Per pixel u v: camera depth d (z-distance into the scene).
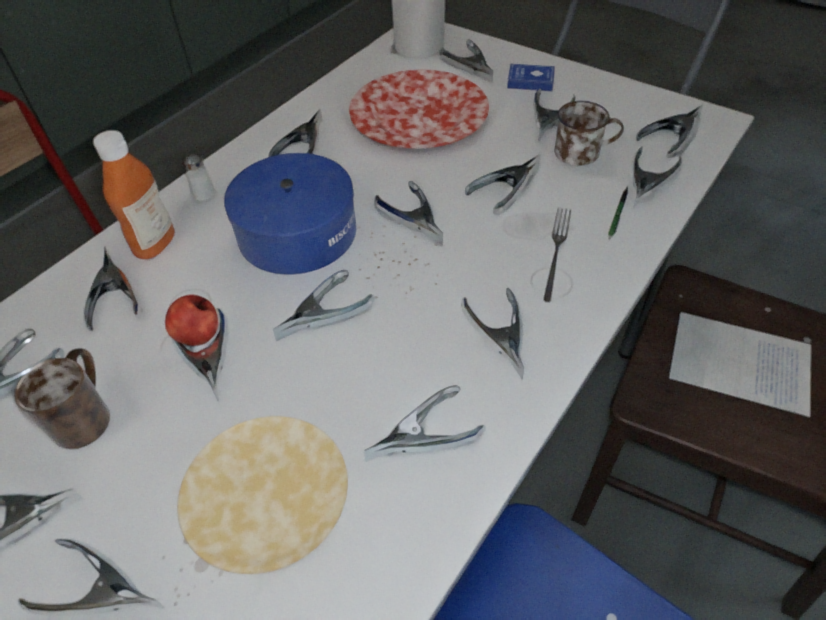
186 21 2.417
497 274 1.031
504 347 0.908
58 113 2.168
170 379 0.922
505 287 1.013
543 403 0.878
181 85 2.598
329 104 1.350
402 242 1.083
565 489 1.576
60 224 2.243
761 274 1.998
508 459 0.827
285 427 0.850
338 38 3.002
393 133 1.268
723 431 1.152
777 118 2.506
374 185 1.179
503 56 1.450
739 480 1.162
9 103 1.278
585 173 1.183
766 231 2.116
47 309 1.013
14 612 0.727
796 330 1.288
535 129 1.273
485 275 1.030
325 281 0.998
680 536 1.495
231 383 0.914
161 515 0.794
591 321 0.965
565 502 1.555
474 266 1.044
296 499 0.795
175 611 0.723
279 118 1.323
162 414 0.885
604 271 1.028
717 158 1.199
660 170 1.182
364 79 1.407
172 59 2.437
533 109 1.294
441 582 0.734
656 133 1.253
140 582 0.744
